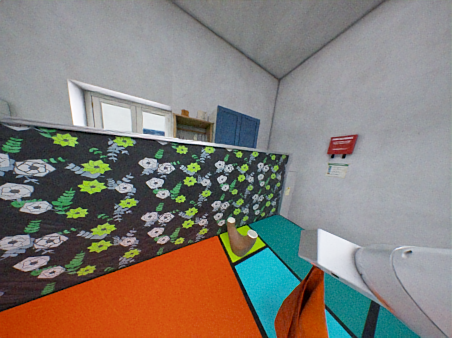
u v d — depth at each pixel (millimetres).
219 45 1112
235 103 1341
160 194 428
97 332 263
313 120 1204
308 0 815
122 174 358
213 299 336
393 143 750
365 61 873
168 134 1151
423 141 658
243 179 634
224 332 274
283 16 914
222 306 322
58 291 333
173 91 992
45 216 295
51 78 663
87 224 340
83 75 721
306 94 1278
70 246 332
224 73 1196
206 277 396
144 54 847
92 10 688
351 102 939
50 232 306
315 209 1167
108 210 359
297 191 1349
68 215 316
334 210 1025
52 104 684
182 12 912
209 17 949
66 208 311
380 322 308
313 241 124
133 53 817
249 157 622
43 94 661
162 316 295
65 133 283
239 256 483
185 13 923
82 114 806
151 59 874
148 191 405
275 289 372
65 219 315
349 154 943
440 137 615
